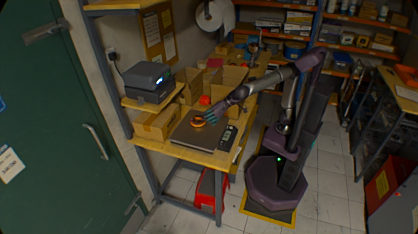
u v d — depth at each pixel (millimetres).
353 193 1841
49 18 684
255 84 1063
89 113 979
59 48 757
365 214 1665
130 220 1520
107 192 1217
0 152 608
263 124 2681
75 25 799
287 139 1356
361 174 1843
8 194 649
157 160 1744
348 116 2494
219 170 1156
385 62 2624
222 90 1278
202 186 1740
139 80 1028
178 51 1683
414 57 1903
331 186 1922
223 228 1666
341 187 1904
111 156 1194
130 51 1159
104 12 754
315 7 2242
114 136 1188
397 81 1650
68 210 951
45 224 829
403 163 1464
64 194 916
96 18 846
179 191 1952
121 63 1114
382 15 2040
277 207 1587
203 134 1217
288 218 1700
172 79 1168
